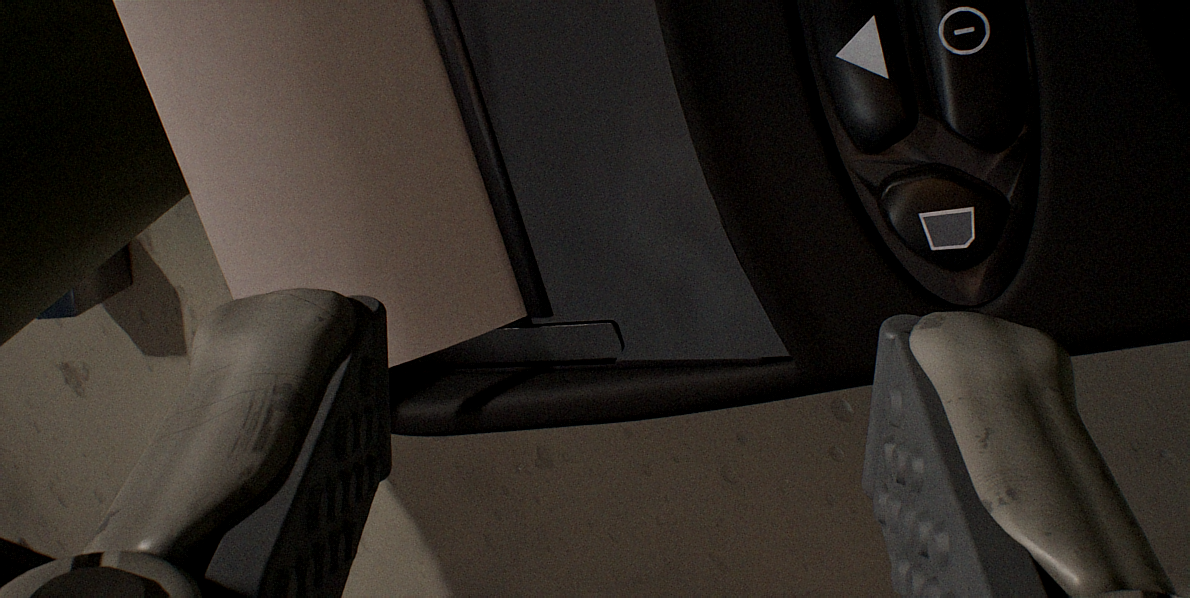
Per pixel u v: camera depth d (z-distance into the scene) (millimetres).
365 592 359
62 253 246
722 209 180
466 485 316
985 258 175
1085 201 168
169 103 187
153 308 359
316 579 98
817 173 176
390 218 195
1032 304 175
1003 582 88
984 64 165
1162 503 217
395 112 191
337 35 187
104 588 83
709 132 176
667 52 174
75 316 349
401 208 195
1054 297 174
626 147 185
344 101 189
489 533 318
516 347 207
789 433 254
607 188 189
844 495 253
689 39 172
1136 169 165
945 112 168
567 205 193
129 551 88
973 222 172
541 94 187
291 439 99
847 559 259
